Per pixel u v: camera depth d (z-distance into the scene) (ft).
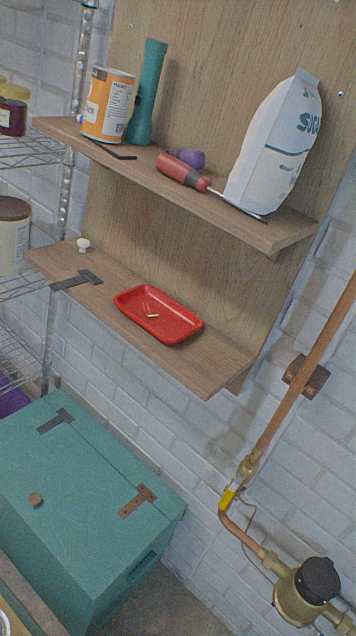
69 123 2.627
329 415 2.719
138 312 2.830
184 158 2.353
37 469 3.704
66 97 3.295
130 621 4.153
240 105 2.293
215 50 2.275
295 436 2.945
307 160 2.167
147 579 4.521
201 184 2.098
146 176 2.161
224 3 2.157
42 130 2.548
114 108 2.324
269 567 3.117
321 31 1.922
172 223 2.862
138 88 2.438
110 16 2.780
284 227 2.036
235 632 4.221
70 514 3.453
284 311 2.704
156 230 2.971
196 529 4.041
